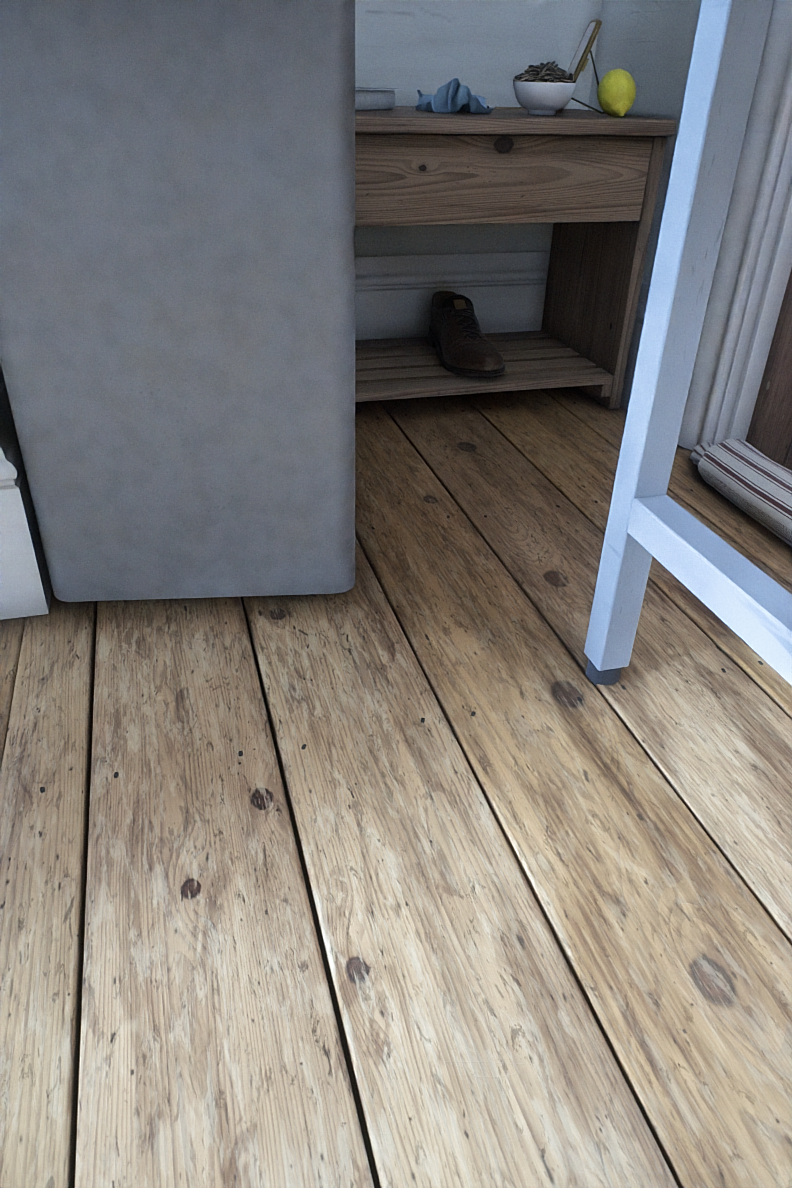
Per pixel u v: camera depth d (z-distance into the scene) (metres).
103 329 0.791
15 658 0.881
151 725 0.797
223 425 0.853
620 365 1.528
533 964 0.594
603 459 1.371
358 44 1.460
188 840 0.681
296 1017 0.557
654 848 0.685
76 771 0.744
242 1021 0.553
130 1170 0.478
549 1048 0.543
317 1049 0.539
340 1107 0.509
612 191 1.358
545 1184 0.477
